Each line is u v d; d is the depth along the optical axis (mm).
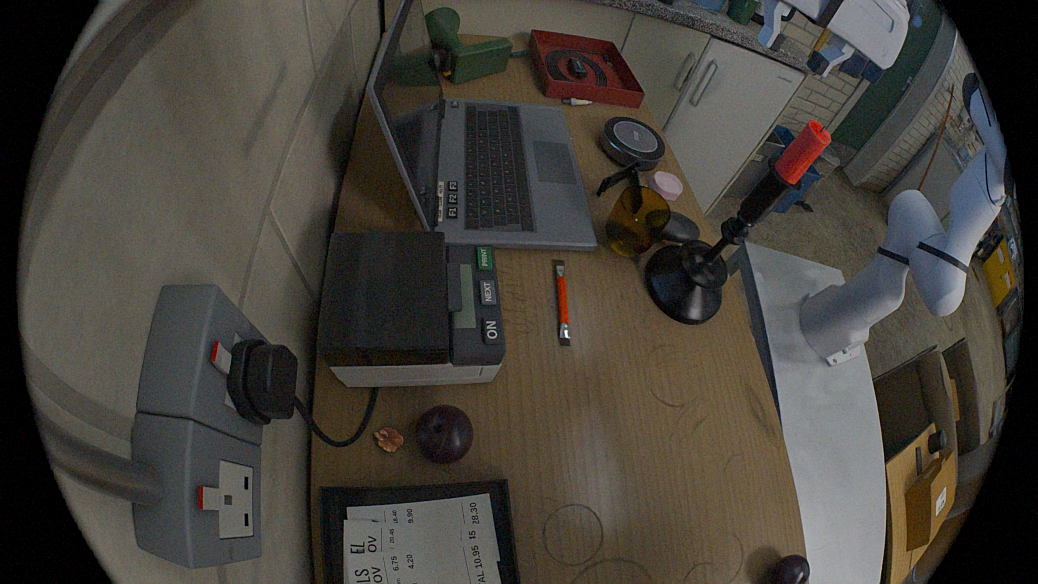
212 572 155
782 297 771
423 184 465
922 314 1848
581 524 373
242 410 180
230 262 250
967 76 214
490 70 751
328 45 454
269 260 325
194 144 189
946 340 1803
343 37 525
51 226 70
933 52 1268
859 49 217
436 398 419
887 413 1014
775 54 943
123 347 126
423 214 458
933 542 837
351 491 350
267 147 307
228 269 247
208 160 209
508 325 480
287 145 360
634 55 977
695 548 371
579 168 652
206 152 205
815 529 508
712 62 998
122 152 119
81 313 95
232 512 153
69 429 71
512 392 438
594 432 429
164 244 166
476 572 322
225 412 168
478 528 348
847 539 496
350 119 637
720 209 1820
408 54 423
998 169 207
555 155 630
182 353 148
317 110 447
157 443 124
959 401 905
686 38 928
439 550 328
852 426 630
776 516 399
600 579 343
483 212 538
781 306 756
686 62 1000
